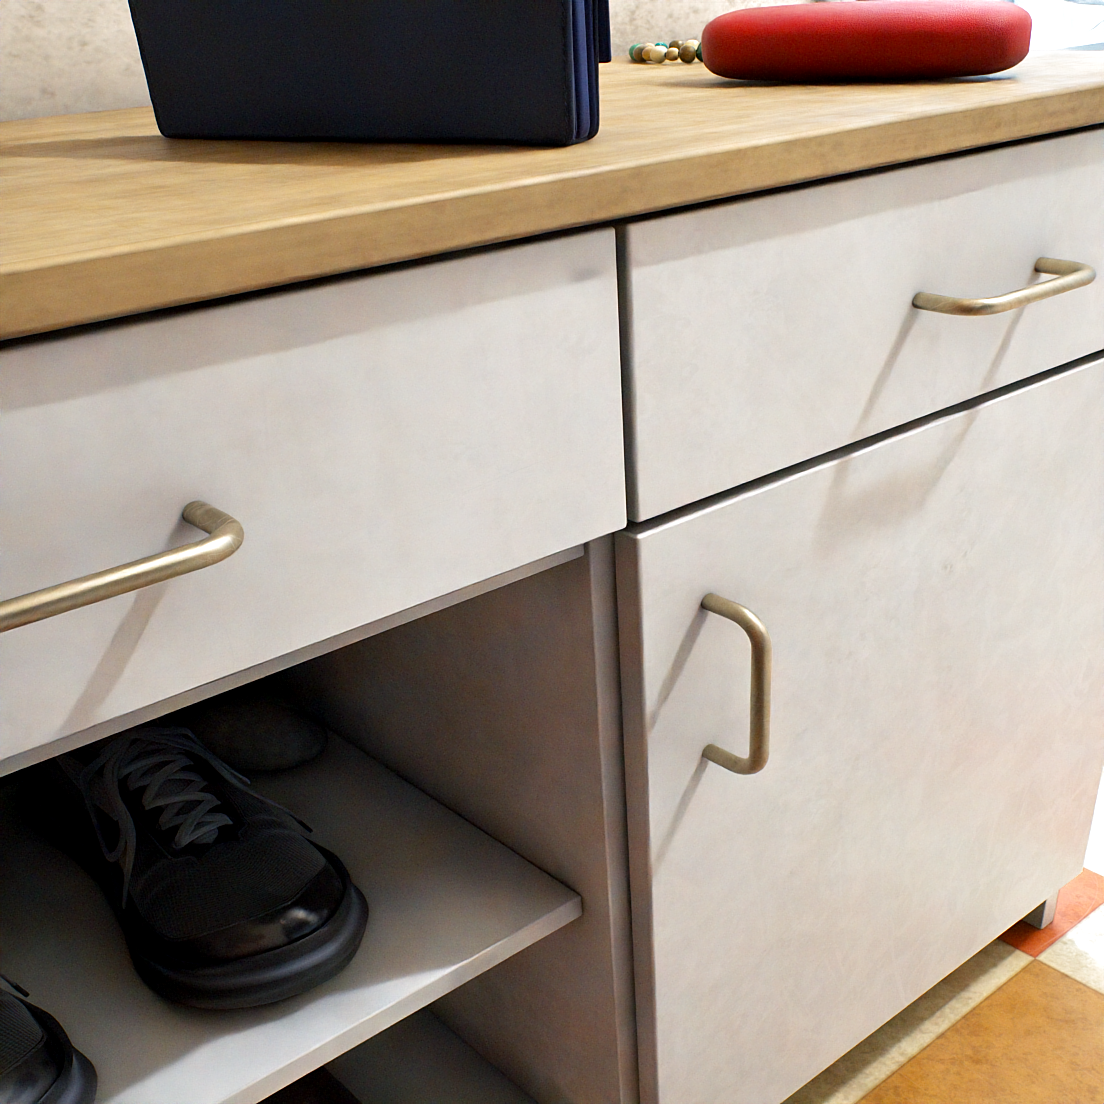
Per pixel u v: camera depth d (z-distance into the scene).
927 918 0.875
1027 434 0.717
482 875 0.696
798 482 0.600
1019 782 0.887
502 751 0.680
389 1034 0.890
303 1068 0.591
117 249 0.354
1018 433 0.711
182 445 0.396
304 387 0.415
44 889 0.701
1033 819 0.927
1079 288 0.695
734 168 0.488
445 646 0.680
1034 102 0.593
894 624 0.703
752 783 0.672
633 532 0.548
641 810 0.626
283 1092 0.776
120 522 0.392
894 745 0.754
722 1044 0.757
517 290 0.455
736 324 0.533
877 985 0.864
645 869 0.644
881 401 0.618
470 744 0.703
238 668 0.440
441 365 0.446
